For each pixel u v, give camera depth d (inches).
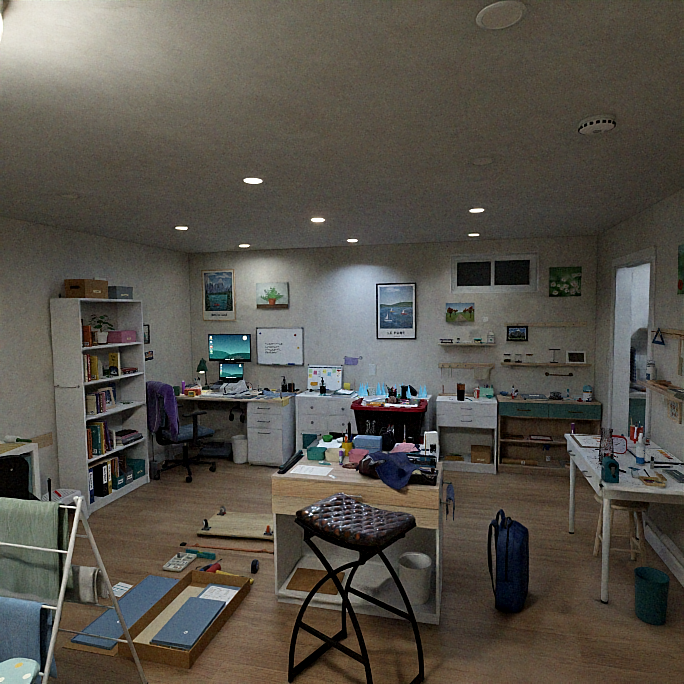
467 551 131.96
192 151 85.95
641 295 188.49
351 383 219.64
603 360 182.47
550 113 71.02
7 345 142.29
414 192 118.16
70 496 150.29
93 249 175.05
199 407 236.93
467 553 130.88
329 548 122.68
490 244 200.80
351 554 121.34
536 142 83.42
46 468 155.84
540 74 59.09
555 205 135.21
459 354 207.01
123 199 121.83
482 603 108.64
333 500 89.93
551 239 194.96
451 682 85.79
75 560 129.67
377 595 107.08
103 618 103.66
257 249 224.19
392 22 48.01
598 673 87.49
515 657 91.74
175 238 187.59
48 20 47.01
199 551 133.73
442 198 124.96
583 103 67.66
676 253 120.11
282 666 90.14
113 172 98.25
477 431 206.52
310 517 83.65
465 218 153.13
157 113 69.33
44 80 59.10
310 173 100.67
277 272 224.59
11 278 143.43
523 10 46.04
